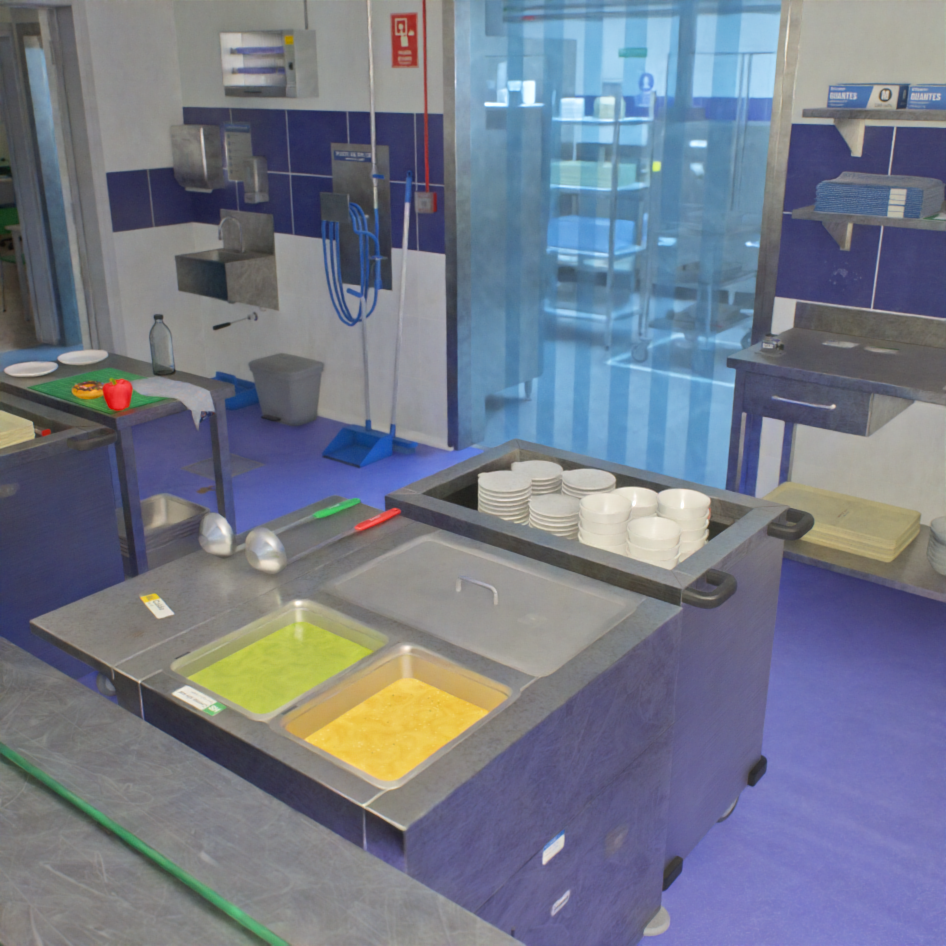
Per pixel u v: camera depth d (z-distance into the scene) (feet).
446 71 15.843
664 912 7.226
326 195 17.426
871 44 12.099
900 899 8.159
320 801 4.903
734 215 22.905
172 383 10.924
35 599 9.598
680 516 7.621
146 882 4.261
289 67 17.147
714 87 29.548
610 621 6.249
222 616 6.347
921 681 11.074
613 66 31.272
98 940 3.976
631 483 8.557
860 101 11.677
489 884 5.261
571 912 6.104
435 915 4.091
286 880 4.270
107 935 3.999
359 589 6.676
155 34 19.078
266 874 4.302
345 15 16.782
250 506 15.578
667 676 6.476
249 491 16.136
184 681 5.652
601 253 23.904
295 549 7.237
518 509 8.153
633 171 23.900
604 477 8.253
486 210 17.997
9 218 27.847
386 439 17.439
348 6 16.694
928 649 11.686
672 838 7.516
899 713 10.522
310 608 6.476
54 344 24.843
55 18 18.017
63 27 18.002
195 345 21.255
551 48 30.789
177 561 7.063
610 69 31.359
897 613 12.464
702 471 16.906
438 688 5.909
